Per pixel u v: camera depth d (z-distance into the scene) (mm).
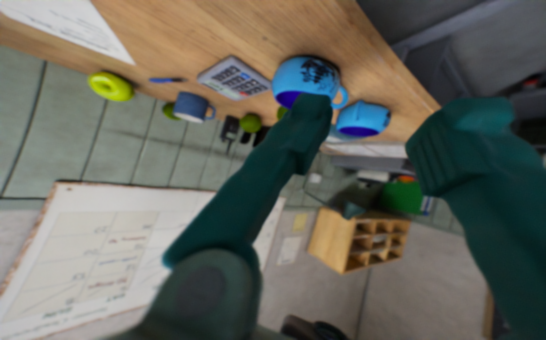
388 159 987
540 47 971
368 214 1358
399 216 1599
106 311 714
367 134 453
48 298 631
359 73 297
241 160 901
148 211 716
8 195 556
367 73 294
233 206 55
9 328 608
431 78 946
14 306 601
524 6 810
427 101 364
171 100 656
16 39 463
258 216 57
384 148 697
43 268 610
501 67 1104
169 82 493
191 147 766
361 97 371
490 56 1038
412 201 1470
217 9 235
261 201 57
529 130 1375
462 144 64
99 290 689
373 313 1791
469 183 60
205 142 793
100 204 641
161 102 690
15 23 394
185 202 781
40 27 379
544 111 1258
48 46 455
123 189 665
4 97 529
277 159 67
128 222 690
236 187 59
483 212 56
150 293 777
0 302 587
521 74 1144
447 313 1460
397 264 1715
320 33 236
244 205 55
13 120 539
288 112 88
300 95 82
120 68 477
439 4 821
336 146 818
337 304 1618
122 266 708
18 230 578
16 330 616
